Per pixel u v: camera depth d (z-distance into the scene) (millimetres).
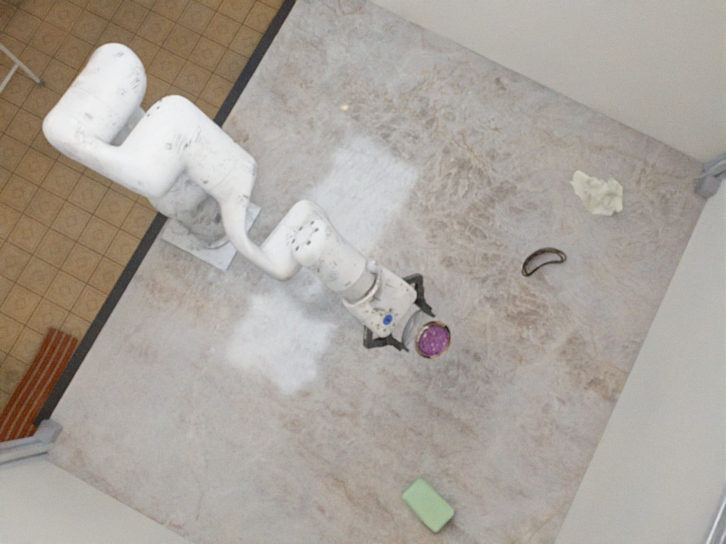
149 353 1376
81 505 1208
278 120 1467
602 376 1376
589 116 1475
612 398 1369
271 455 1343
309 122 1467
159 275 1405
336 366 1375
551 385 1372
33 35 2431
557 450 1350
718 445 943
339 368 1374
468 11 1367
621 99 1389
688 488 961
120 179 819
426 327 1145
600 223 1433
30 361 2217
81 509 1190
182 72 2411
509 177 1449
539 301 1402
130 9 2452
